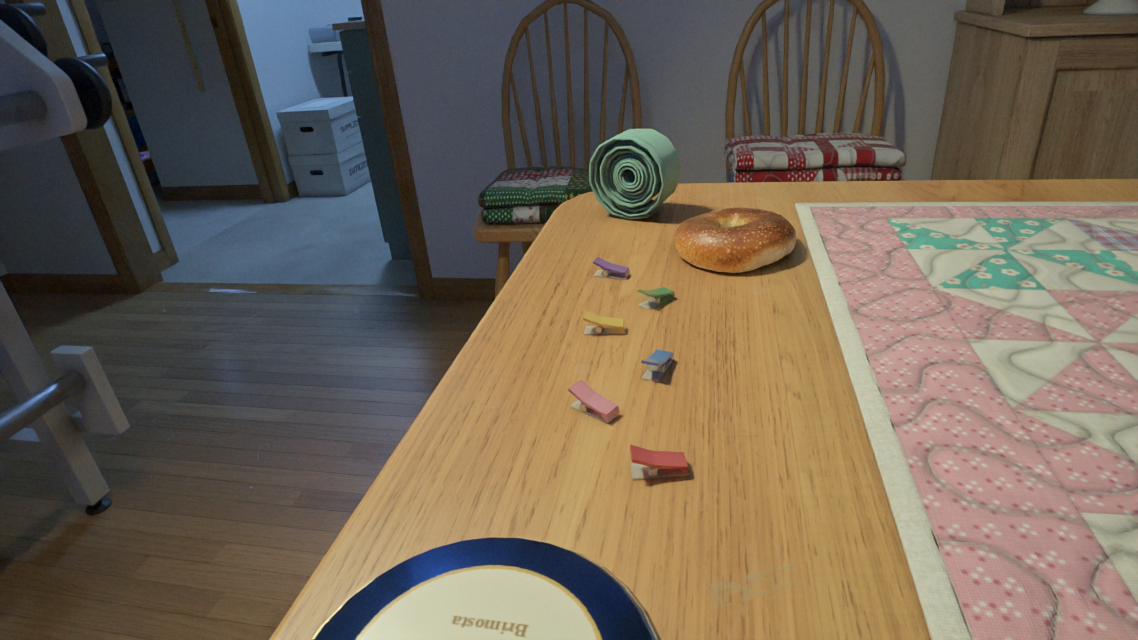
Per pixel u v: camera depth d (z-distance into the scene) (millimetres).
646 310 458
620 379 383
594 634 185
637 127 1773
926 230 539
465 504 300
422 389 1792
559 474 313
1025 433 307
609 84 1852
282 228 3162
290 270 2658
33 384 1276
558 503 296
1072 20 1233
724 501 289
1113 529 252
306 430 1660
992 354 368
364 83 2348
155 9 3275
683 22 1740
